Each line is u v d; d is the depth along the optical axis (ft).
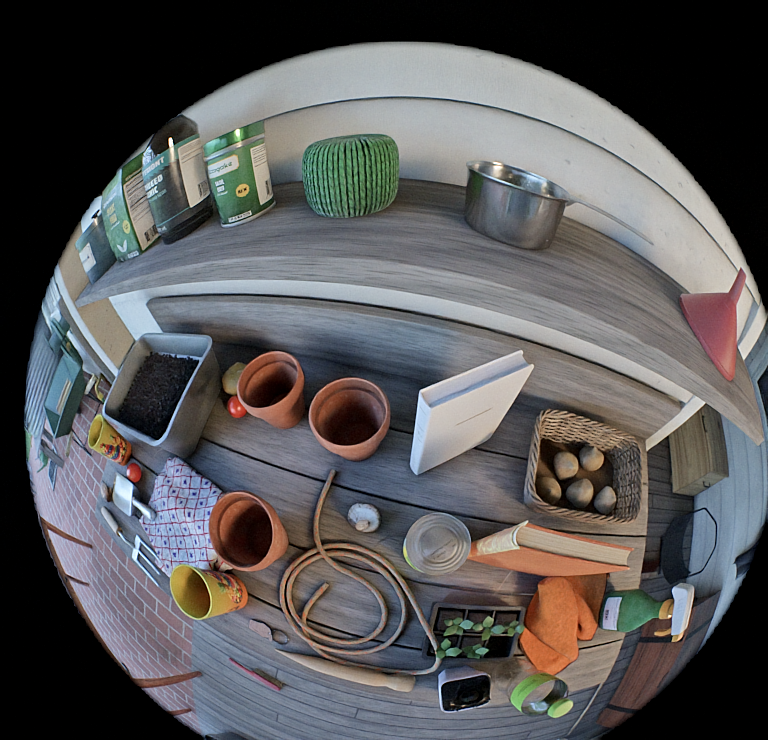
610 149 0.394
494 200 0.488
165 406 1.491
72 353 1.728
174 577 0.870
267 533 1.360
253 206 0.631
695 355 0.482
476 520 1.449
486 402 1.129
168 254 0.640
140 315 1.978
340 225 0.602
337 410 1.542
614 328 0.480
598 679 0.869
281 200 0.731
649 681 1.377
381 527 1.428
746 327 0.512
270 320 1.613
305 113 0.564
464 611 1.133
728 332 0.395
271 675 2.840
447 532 1.110
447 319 1.521
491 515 1.459
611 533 1.377
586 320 0.496
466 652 0.950
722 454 3.008
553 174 0.650
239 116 0.467
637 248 0.731
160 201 0.478
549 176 0.665
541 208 0.460
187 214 0.614
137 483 1.418
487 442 1.643
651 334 0.485
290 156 0.764
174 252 0.638
